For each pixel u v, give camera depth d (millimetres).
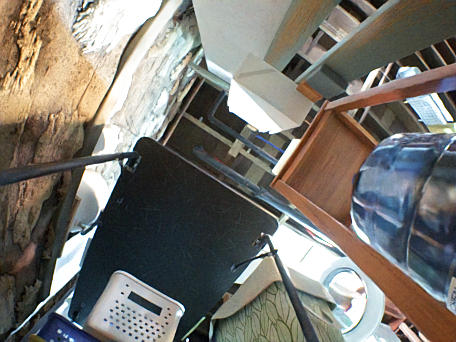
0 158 198
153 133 1658
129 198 646
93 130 407
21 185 269
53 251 474
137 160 603
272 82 559
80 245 1079
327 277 1114
